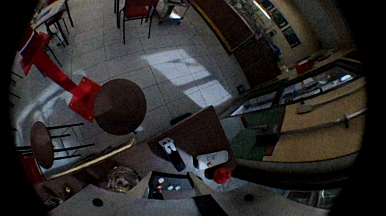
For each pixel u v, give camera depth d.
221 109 1.767
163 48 1.553
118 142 0.966
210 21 2.251
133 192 0.055
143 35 1.445
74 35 0.819
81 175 0.136
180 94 1.482
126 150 0.231
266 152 0.348
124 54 1.235
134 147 0.243
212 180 0.315
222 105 1.801
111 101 0.468
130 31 1.351
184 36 1.847
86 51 0.946
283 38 2.231
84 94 0.768
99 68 1.029
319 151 0.122
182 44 1.759
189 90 1.567
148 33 1.497
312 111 0.302
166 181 0.234
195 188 0.081
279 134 0.369
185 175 0.281
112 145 0.922
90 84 0.927
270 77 1.713
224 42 2.255
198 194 0.070
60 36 0.558
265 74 1.788
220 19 2.007
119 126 0.458
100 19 1.102
